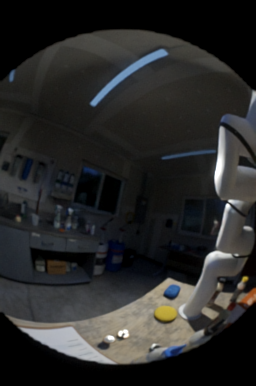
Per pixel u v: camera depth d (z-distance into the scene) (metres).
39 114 1.097
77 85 0.701
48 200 1.472
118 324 0.172
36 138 1.216
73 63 0.343
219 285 0.209
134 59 0.355
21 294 0.407
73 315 0.541
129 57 0.334
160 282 1.605
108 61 0.393
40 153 1.316
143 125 1.375
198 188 2.259
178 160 2.073
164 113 1.036
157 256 2.608
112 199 10.016
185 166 2.215
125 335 0.113
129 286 1.438
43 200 1.400
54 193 1.433
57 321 0.346
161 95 0.770
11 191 1.009
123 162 2.497
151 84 0.653
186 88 0.546
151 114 1.119
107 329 0.140
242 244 0.145
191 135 1.244
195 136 1.225
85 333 0.099
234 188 0.133
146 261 2.705
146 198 2.928
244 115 0.335
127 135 1.702
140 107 1.040
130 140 1.834
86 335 0.091
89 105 1.078
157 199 3.132
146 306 0.286
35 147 1.236
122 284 1.478
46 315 0.351
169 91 0.678
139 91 0.788
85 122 1.457
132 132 1.596
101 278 1.554
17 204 1.089
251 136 0.058
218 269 0.193
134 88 0.756
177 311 0.221
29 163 1.111
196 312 0.154
